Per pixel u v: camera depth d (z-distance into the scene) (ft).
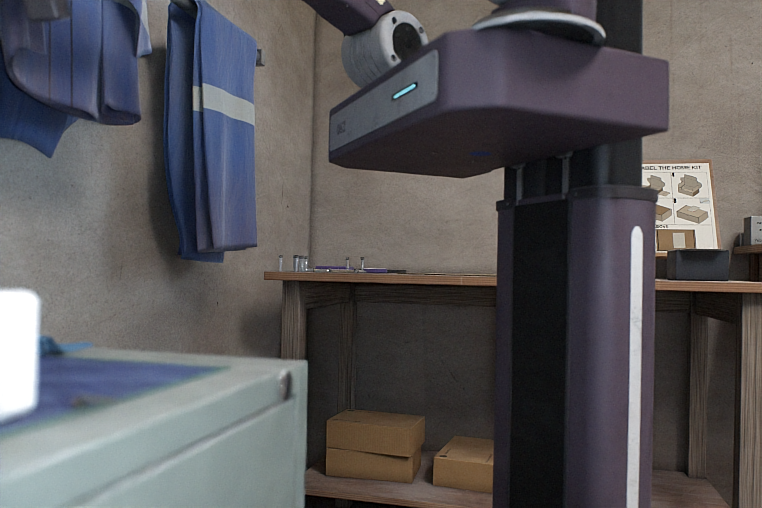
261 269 6.026
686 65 6.372
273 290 6.306
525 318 2.961
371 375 7.070
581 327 2.611
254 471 1.341
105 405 1.062
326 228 7.241
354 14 3.017
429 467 6.215
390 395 7.011
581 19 1.912
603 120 2.128
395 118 2.354
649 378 2.589
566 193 2.723
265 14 6.019
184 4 3.954
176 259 4.608
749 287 4.399
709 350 6.242
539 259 2.879
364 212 7.137
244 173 4.551
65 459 0.798
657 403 6.343
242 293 5.647
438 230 6.930
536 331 2.882
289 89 6.623
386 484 5.697
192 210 4.290
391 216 7.060
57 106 2.847
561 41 2.057
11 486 0.714
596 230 2.562
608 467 2.512
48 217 3.382
